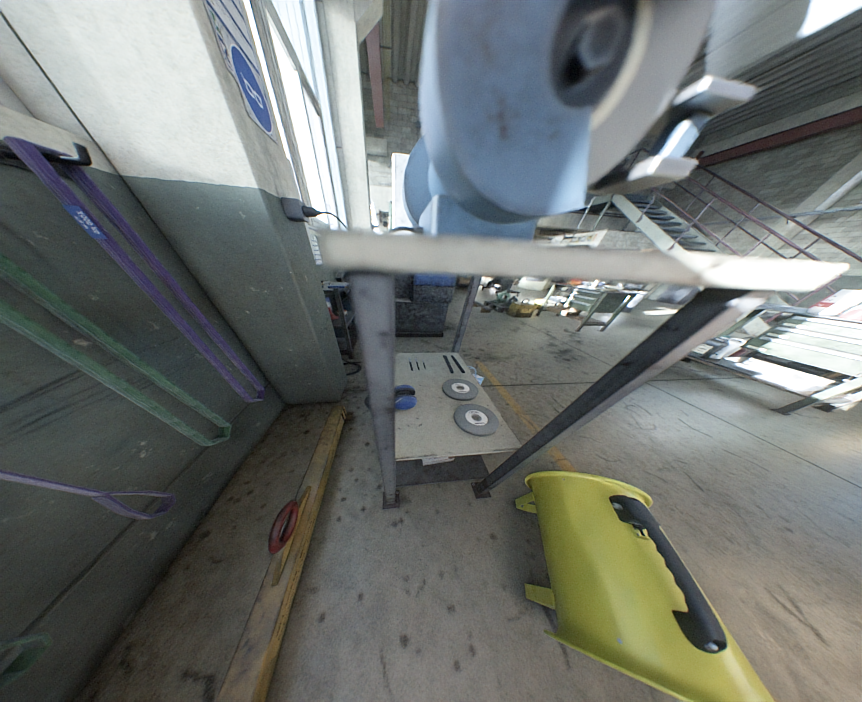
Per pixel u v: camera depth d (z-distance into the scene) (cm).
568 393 151.7
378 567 61.4
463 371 91.7
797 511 82.6
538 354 215.8
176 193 52.7
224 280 69.2
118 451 48.7
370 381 22.8
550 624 53.3
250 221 58.5
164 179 50.7
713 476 95.0
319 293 95.7
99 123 43.7
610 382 31.6
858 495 90.2
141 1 35.2
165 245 59.7
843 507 85.0
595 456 101.8
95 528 44.8
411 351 206.2
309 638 49.5
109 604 46.8
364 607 54.3
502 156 16.2
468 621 53.0
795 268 16.5
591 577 43.4
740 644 51.9
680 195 634.3
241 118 46.7
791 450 112.0
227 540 65.3
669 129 18.3
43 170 34.6
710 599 58.9
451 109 14.2
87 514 43.7
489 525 72.7
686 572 37.7
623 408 138.6
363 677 45.2
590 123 15.4
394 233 11.7
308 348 94.5
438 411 68.2
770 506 83.8
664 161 17.5
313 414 118.4
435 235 12.0
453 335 257.3
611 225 729.5
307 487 68.9
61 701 39.9
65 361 41.1
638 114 16.5
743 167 520.7
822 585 62.8
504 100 14.2
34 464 37.3
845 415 144.3
